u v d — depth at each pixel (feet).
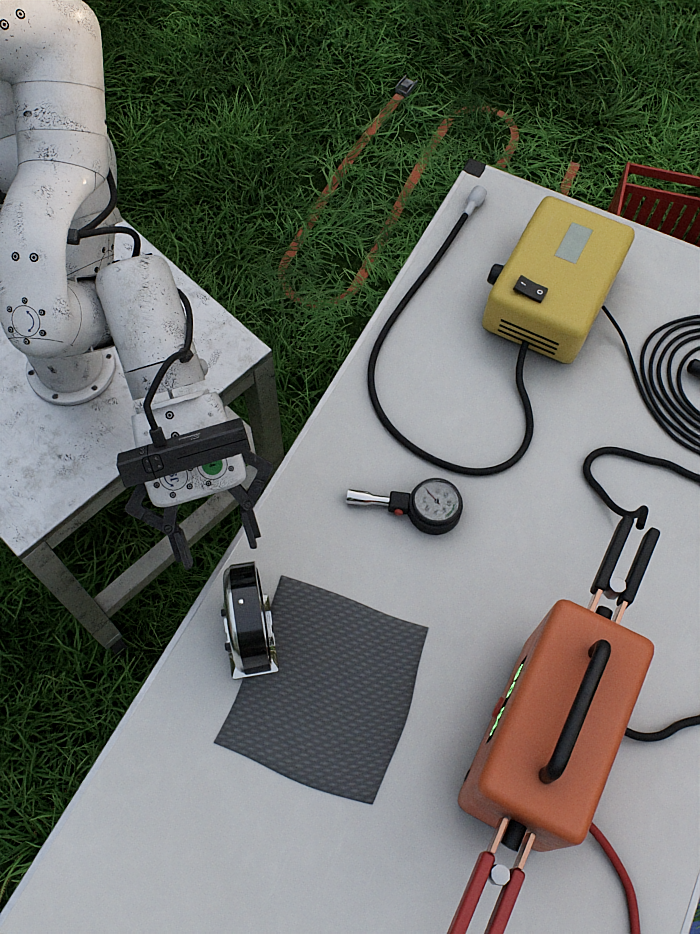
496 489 3.540
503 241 4.075
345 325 6.609
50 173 2.746
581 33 7.841
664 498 3.531
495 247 4.060
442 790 3.053
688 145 7.343
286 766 3.077
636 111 7.496
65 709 5.284
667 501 3.525
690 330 3.854
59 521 3.921
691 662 3.252
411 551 3.424
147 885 2.921
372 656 3.243
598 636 2.719
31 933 2.861
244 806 3.025
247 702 3.168
